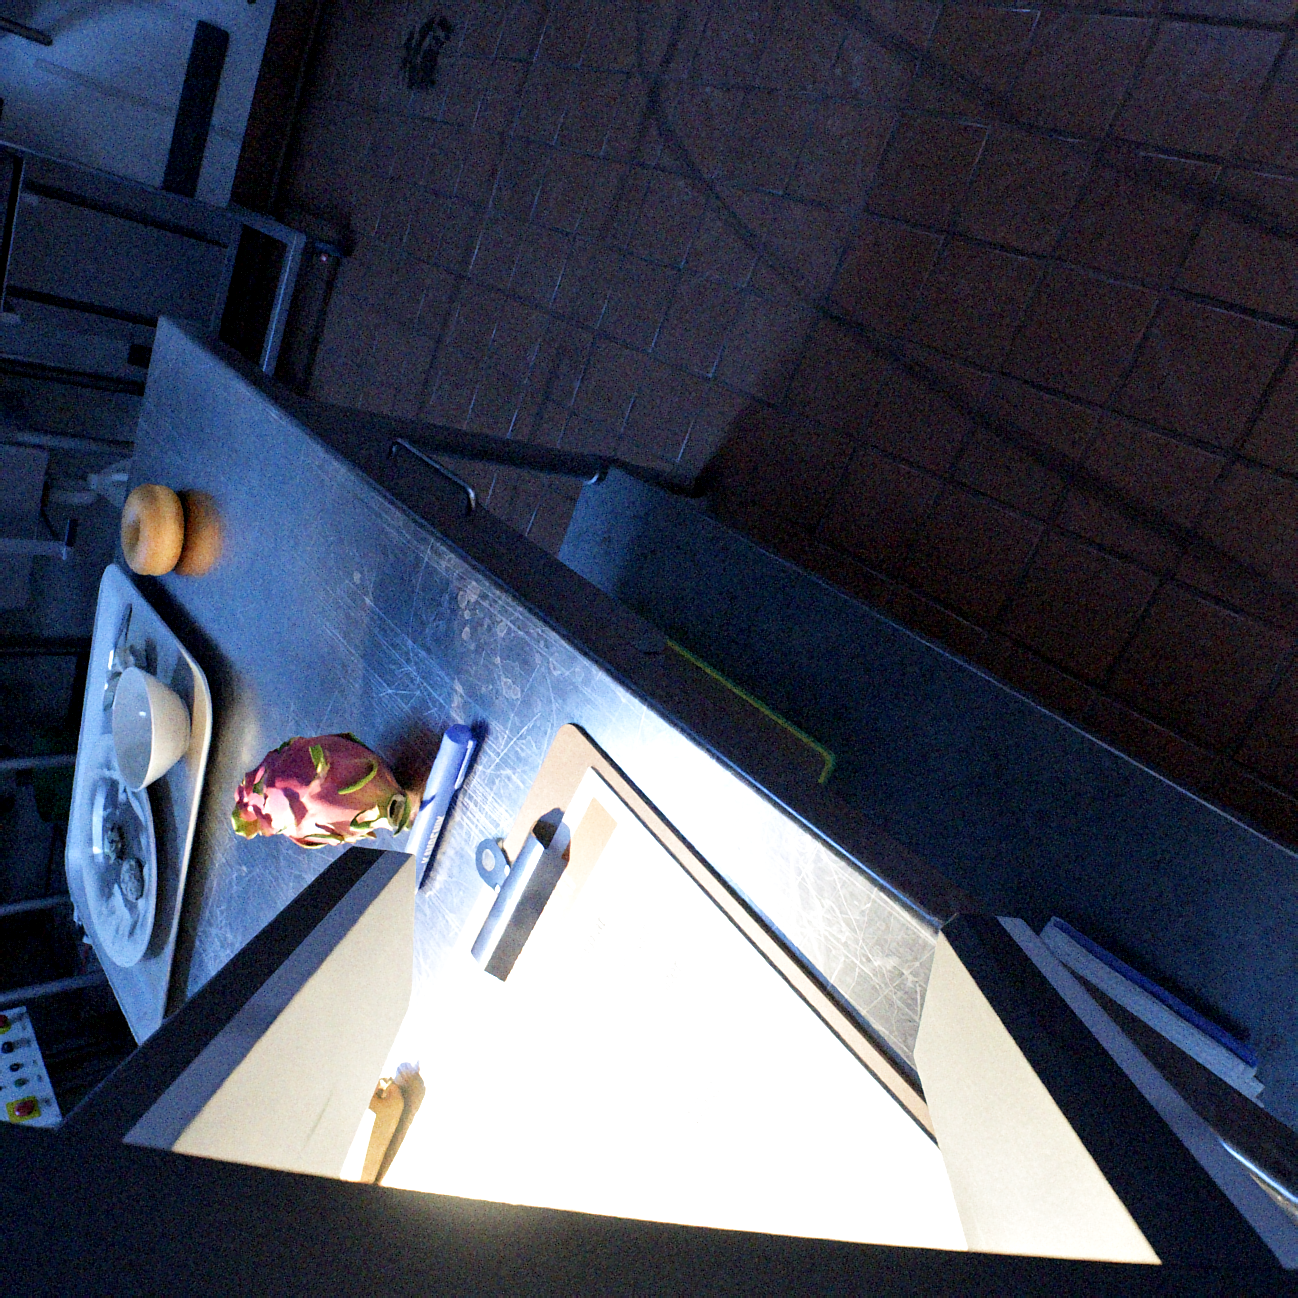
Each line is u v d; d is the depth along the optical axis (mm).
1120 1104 63
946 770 1017
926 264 1307
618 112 1744
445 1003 574
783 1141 396
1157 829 867
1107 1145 60
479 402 2034
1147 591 1103
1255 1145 287
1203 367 1061
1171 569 1087
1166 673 1087
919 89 1313
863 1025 375
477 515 829
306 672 710
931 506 1303
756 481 1513
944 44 1286
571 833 492
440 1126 583
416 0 2250
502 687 541
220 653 826
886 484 1350
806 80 1448
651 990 451
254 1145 62
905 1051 362
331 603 683
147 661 953
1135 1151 58
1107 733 1134
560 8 1866
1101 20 1135
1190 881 846
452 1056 574
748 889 416
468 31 2090
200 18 2430
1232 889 821
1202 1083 311
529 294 1920
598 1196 475
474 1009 551
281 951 74
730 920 419
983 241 1249
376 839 637
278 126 2694
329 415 1055
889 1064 363
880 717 1075
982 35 1247
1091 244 1149
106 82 2360
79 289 2422
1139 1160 57
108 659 1036
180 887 844
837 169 1409
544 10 1901
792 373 1467
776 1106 399
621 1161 464
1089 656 1150
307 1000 71
